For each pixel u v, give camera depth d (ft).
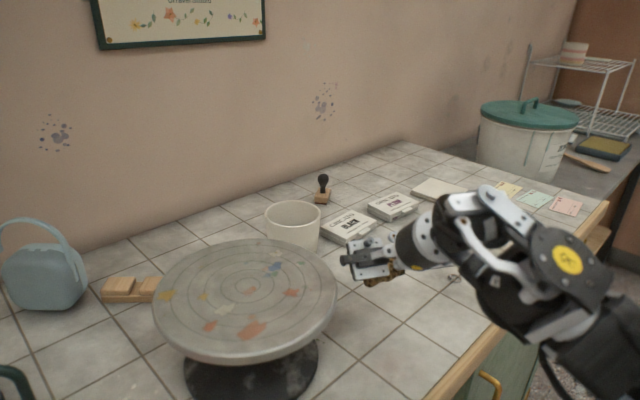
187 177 2.748
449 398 1.752
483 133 4.315
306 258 1.760
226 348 1.310
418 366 1.769
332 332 1.929
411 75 4.181
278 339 1.351
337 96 3.512
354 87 3.627
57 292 1.892
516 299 1.195
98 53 2.131
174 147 2.609
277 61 2.947
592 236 7.083
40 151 2.096
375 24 3.543
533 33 6.003
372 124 3.996
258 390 1.568
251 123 2.970
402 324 1.989
